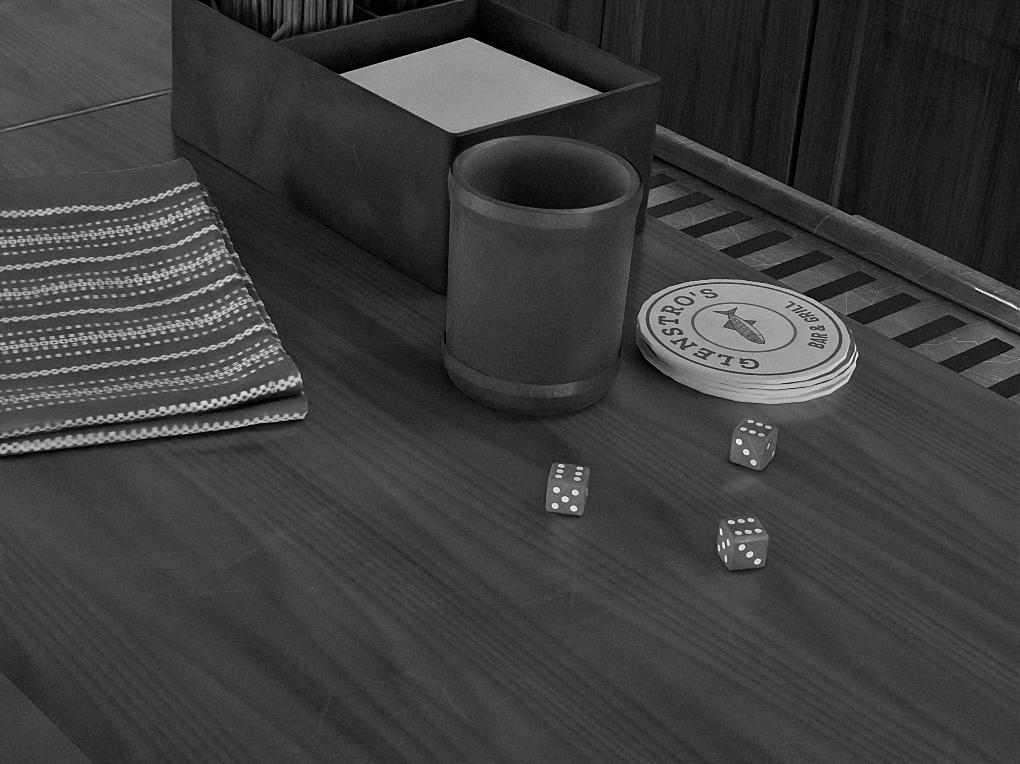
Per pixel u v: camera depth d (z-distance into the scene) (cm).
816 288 110.2
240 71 110.0
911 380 98.1
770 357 96.5
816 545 85.5
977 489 90.0
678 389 95.9
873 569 84.2
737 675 77.6
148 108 120.3
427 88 107.9
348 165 105.0
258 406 90.3
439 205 100.2
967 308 109.2
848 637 80.1
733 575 83.2
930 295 110.5
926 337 106.2
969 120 279.5
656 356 97.4
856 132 295.6
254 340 93.6
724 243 114.3
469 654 77.6
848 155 298.2
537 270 89.0
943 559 85.2
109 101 120.8
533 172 95.1
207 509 84.8
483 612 79.9
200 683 75.1
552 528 85.3
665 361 96.8
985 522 87.8
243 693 74.8
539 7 338.2
